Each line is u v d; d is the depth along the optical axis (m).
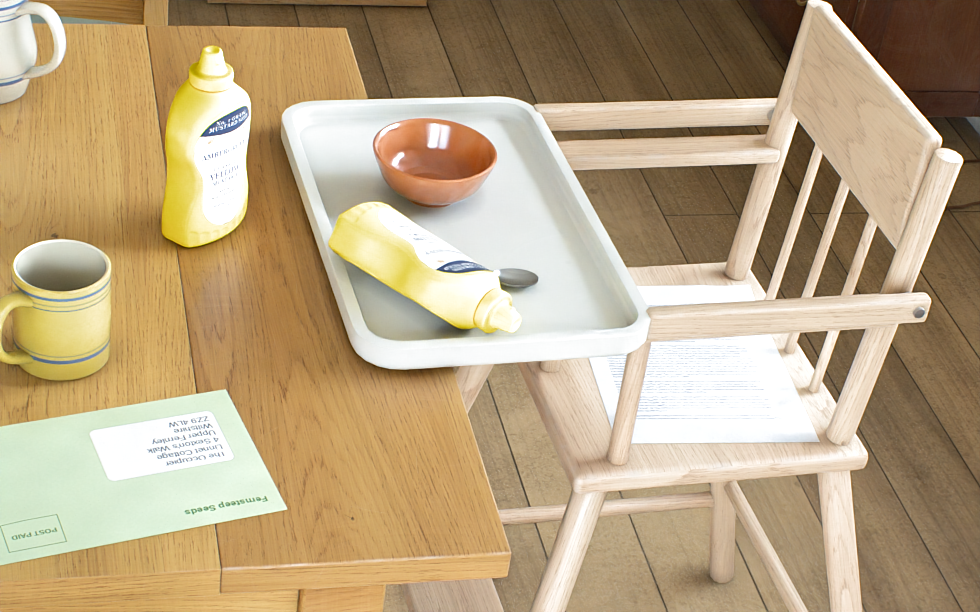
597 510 1.928
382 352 1.689
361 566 1.506
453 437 1.644
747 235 2.187
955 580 2.725
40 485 1.525
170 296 1.761
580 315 1.794
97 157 1.941
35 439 1.571
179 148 1.764
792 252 3.393
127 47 2.138
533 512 2.458
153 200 1.889
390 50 3.830
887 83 1.895
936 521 2.828
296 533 1.520
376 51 3.819
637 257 3.317
